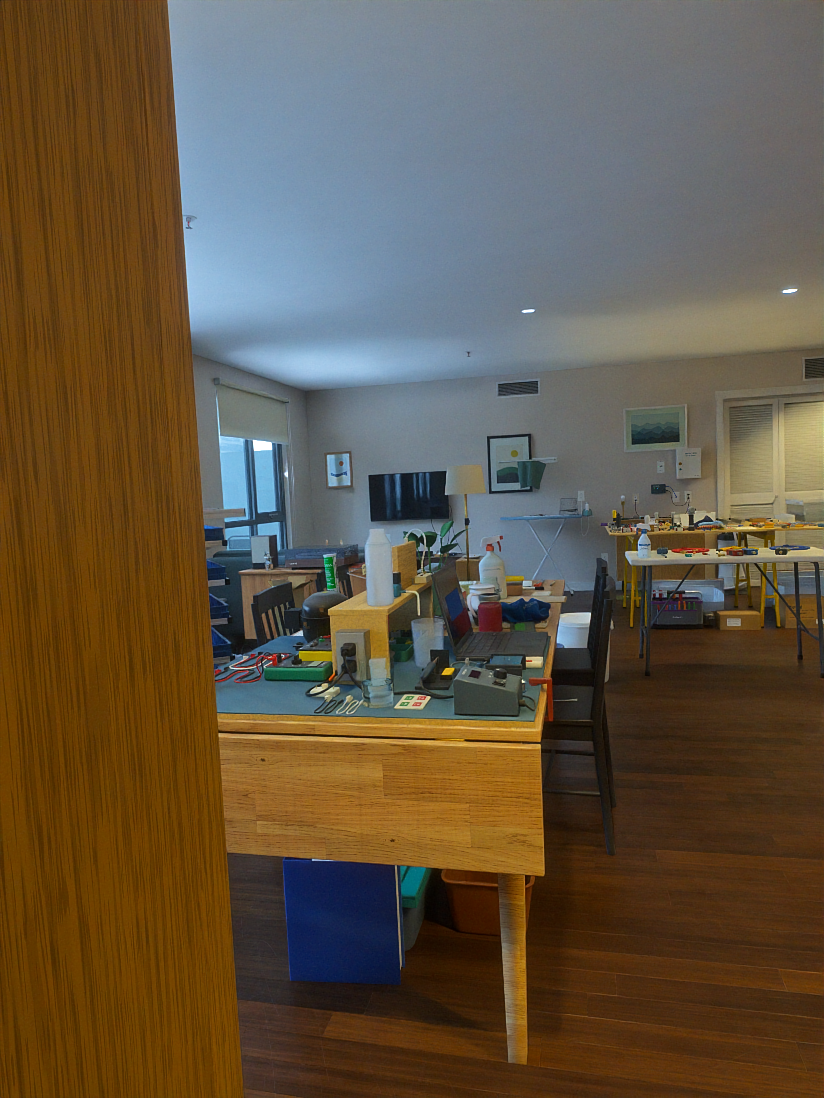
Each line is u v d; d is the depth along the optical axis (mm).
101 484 188
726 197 3369
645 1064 1545
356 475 8900
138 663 202
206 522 6512
